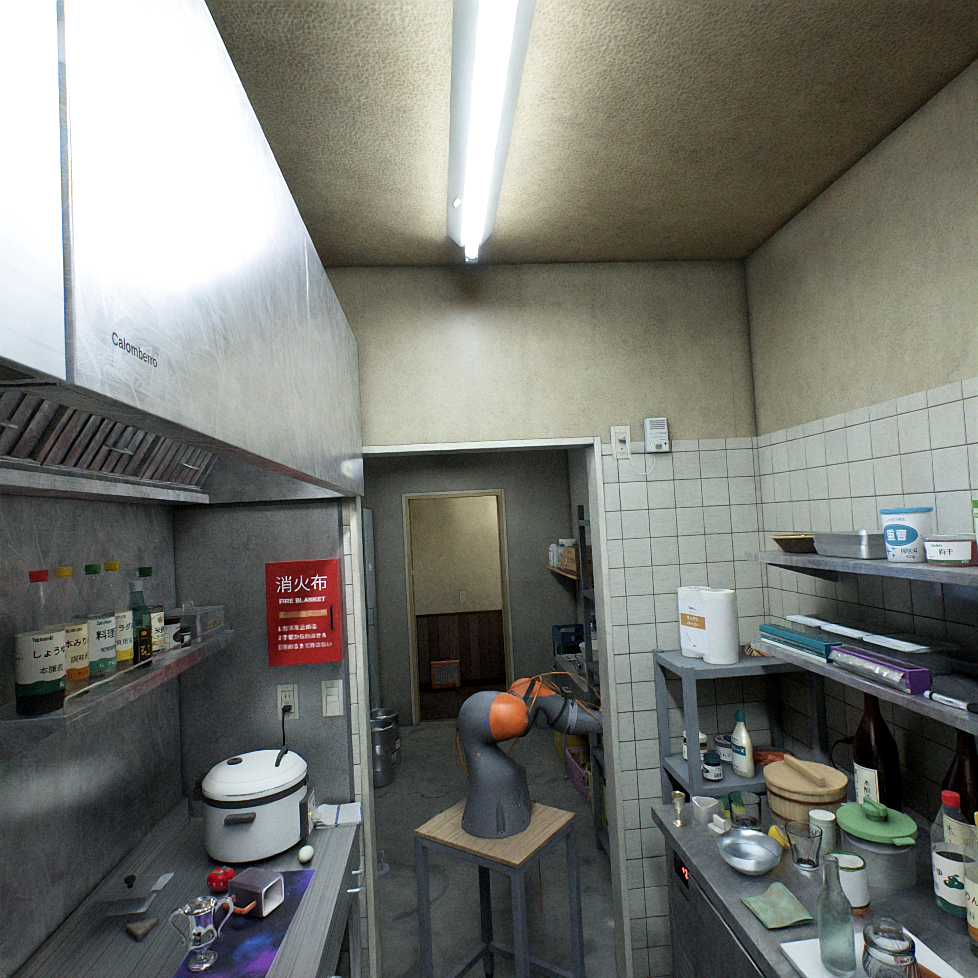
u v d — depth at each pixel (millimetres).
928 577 1224
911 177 1540
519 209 1889
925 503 1547
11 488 1201
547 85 1354
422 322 2252
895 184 1593
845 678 1493
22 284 394
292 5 1113
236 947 1426
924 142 1495
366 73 1290
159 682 1543
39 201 416
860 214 1726
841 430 1853
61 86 456
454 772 4390
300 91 1332
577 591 5559
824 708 1990
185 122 681
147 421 596
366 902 2145
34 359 402
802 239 1996
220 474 2136
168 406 600
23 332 393
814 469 1994
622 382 2304
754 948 1282
